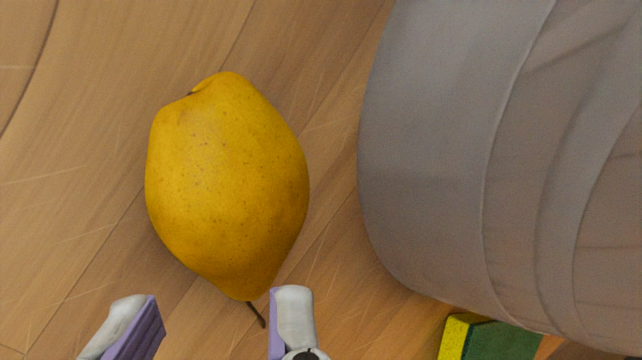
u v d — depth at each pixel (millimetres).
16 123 143
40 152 147
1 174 146
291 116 178
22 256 157
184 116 118
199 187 121
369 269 232
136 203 166
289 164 130
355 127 193
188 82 157
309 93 178
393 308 254
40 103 143
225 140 118
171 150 121
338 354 250
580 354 2489
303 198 141
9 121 142
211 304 199
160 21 148
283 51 167
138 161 160
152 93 154
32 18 138
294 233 146
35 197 151
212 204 123
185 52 154
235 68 162
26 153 146
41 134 146
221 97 118
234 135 119
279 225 135
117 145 155
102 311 178
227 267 141
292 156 132
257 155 122
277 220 133
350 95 186
